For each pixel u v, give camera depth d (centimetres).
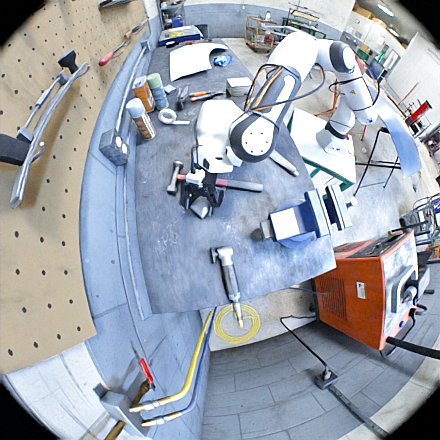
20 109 6.5
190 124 65.6
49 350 7.3
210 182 44.8
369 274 55.5
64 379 6.6
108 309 28.1
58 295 14.3
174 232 54.1
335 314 83.2
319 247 52.9
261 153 31.4
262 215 55.7
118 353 23.6
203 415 38.8
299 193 57.8
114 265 36.9
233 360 96.4
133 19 36.6
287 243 50.9
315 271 50.8
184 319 81.4
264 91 25.4
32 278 10.3
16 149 6.8
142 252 52.2
